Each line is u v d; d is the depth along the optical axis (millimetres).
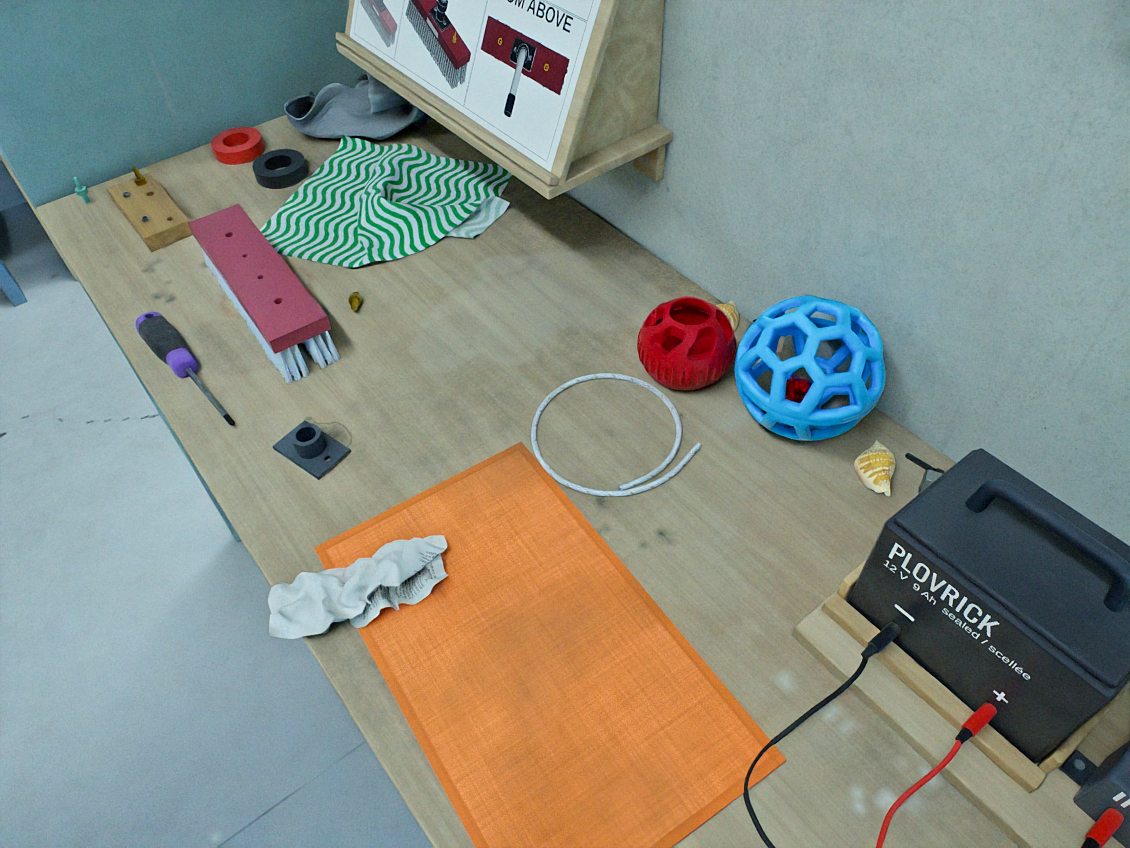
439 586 700
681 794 581
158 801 1432
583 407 834
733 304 908
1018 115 575
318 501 770
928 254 691
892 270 729
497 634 669
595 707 625
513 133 843
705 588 692
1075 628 504
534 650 658
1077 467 676
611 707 625
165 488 1890
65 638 1648
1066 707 514
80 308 2333
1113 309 589
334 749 1478
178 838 1390
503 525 739
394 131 1170
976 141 609
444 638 668
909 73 625
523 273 980
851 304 788
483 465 785
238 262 914
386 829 1385
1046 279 618
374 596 679
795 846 559
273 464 802
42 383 2137
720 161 835
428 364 885
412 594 695
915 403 785
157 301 975
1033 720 545
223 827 1399
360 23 1015
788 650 652
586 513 748
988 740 574
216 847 1379
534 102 812
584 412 829
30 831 1408
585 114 777
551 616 677
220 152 1159
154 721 1527
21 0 988
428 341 909
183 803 1428
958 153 625
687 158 873
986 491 544
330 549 730
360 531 741
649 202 964
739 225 860
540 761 601
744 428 806
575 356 883
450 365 882
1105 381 620
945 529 555
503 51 832
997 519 558
